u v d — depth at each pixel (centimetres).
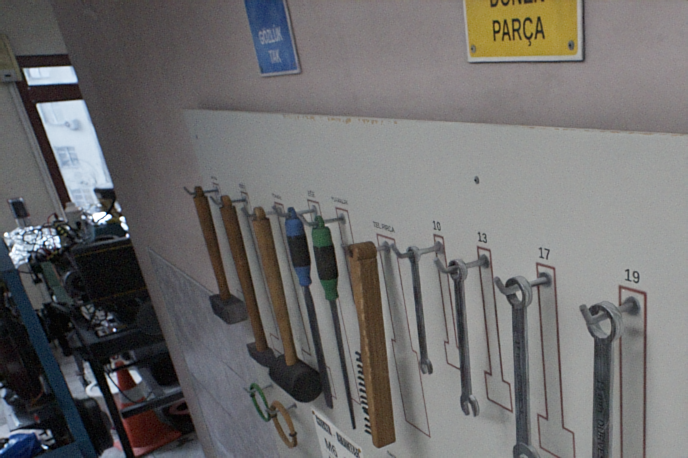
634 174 44.5
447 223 64.5
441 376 76.5
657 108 45.2
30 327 207.9
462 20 57.7
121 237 303.7
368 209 76.6
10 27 446.1
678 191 42.2
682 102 43.5
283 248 103.8
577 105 50.7
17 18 447.4
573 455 61.2
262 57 92.5
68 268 289.2
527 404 56.9
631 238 46.6
